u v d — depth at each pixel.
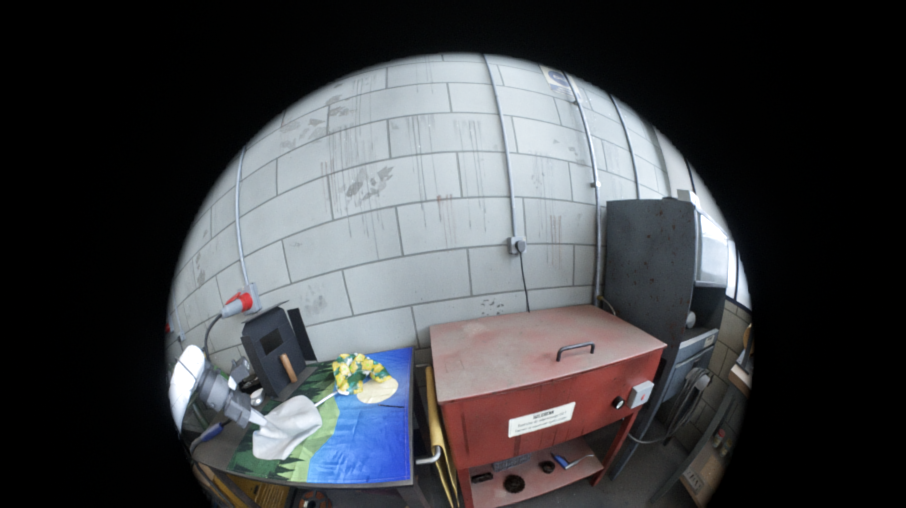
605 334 0.665
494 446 0.585
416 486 0.465
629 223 0.658
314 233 0.681
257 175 0.477
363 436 0.473
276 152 0.455
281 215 0.608
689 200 0.336
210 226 0.480
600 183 0.734
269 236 0.631
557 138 0.626
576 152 0.659
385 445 0.447
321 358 0.911
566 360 0.558
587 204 0.781
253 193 0.514
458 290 0.885
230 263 0.616
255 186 0.501
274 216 0.600
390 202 0.691
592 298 0.997
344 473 0.376
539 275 0.906
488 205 0.750
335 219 0.677
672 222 0.447
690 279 0.449
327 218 0.667
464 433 0.540
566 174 0.711
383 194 0.672
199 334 0.686
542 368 0.540
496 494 0.877
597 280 0.913
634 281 0.731
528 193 0.742
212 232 0.502
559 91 0.474
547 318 0.837
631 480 0.911
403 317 0.897
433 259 0.815
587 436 1.303
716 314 0.618
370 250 0.758
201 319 0.660
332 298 0.808
